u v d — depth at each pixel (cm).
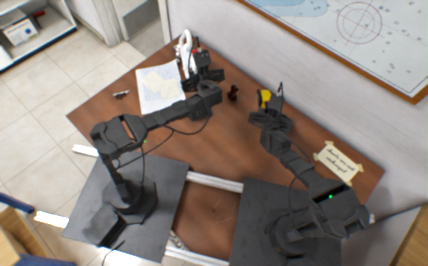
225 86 137.3
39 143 220.5
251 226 100.8
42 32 269.3
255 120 96.3
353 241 150.2
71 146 219.5
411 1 70.9
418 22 72.7
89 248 182.6
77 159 214.1
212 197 109.7
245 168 115.9
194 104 77.9
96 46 274.2
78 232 99.2
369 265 114.8
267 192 107.2
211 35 144.2
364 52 88.2
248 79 139.6
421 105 88.6
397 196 122.7
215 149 120.1
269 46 119.5
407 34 76.3
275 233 92.6
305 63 111.3
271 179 113.6
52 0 272.9
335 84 107.3
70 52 269.9
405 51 79.4
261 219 102.1
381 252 113.9
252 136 123.5
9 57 247.9
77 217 101.8
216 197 109.7
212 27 139.3
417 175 107.5
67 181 205.2
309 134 124.3
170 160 113.4
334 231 57.8
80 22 291.4
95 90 247.3
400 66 83.1
